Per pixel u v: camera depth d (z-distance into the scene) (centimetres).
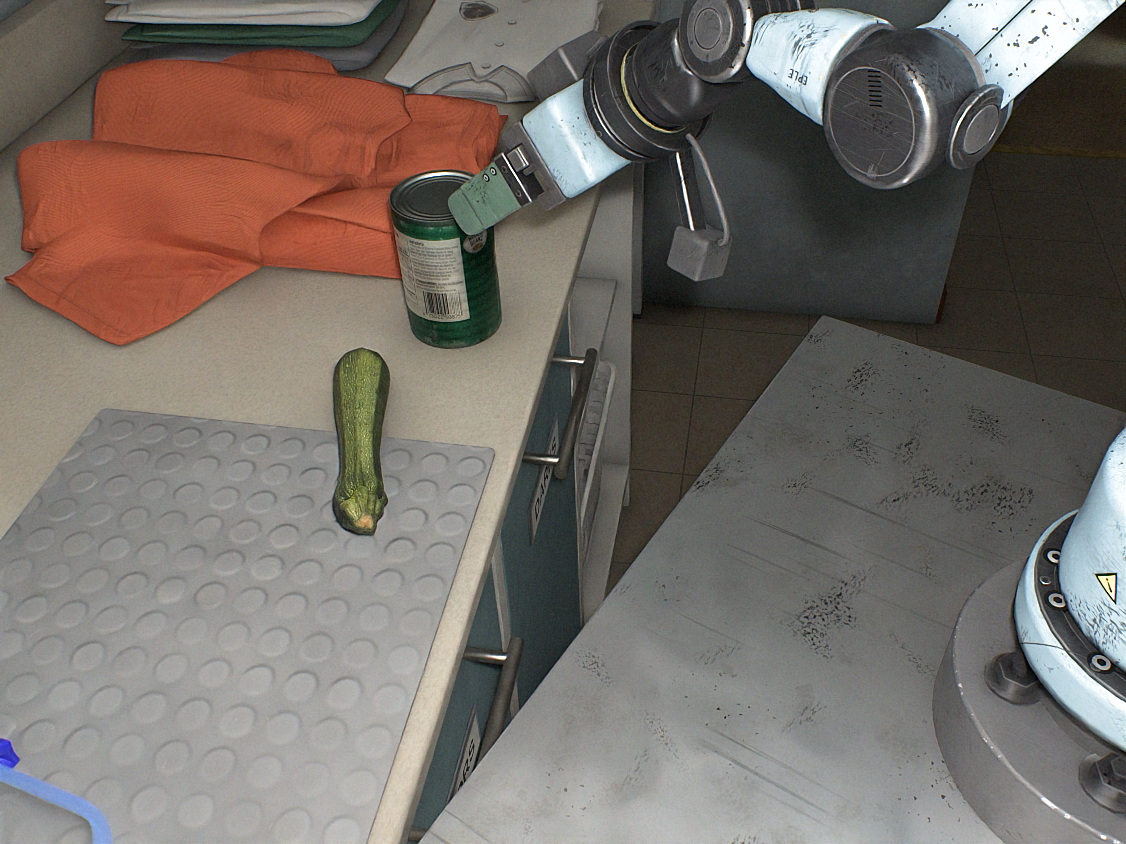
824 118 41.9
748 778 46.5
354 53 112.0
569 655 51.7
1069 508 57.9
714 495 59.5
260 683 55.0
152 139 95.6
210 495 65.6
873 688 49.7
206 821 49.4
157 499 65.5
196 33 112.3
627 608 53.7
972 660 45.4
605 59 50.9
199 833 48.9
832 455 61.6
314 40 111.5
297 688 54.7
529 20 120.2
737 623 52.8
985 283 234.9
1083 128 288.3
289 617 58.2
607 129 52.5
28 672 56.1
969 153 39.7
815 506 58.6
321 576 60.4
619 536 182.0
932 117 37.8
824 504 58.7
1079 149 278.9
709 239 53.3
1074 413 63.7
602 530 168.8
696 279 54.1
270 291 82.7
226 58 113.3
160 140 95.5
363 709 53.7
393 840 48.6
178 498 65.5
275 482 66.3
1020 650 45.7
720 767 46.9
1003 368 212.5
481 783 46.7
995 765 42.4
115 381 74.8
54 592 60.1
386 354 76.1
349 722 53.1
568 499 111.0
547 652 106.7
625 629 52.8
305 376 74.5
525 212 90.5
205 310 81.1
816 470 60.7
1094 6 34.6
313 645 56.8
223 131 94.9
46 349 78.0
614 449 177.9
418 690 54.7
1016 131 288.3
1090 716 39.0
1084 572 38.7
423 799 62.5
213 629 57.8
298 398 72.7
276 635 57.3
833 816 45.0
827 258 218.0
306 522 63.6
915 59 37.9
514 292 81.5
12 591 60.3
